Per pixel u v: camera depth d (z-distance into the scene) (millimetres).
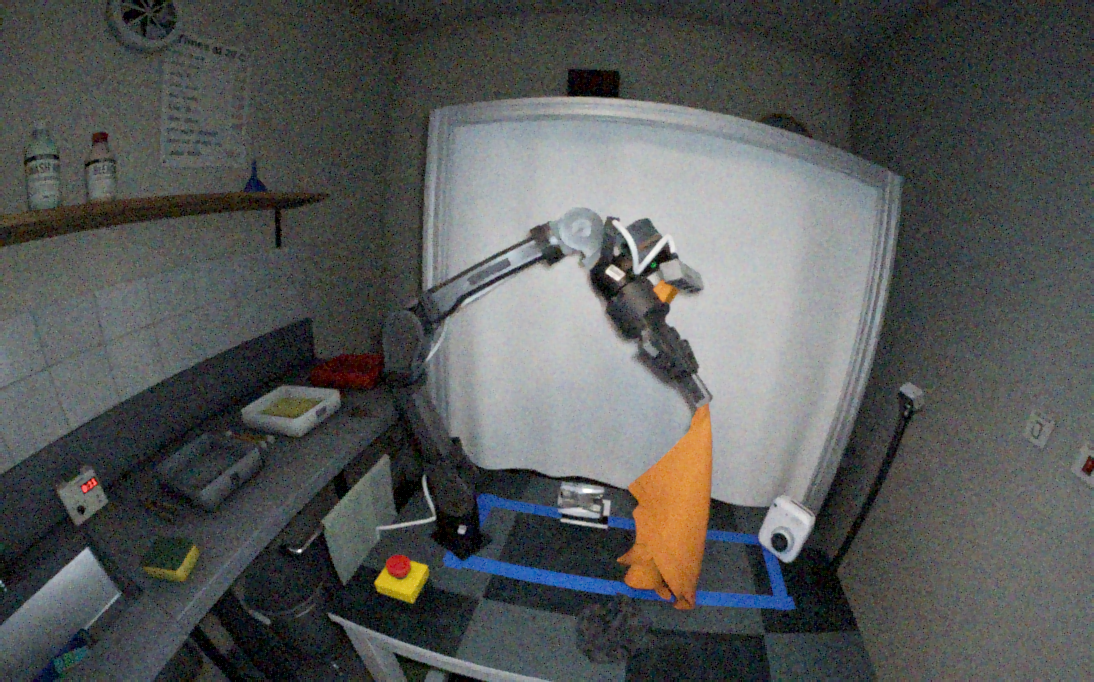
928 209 628
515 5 852
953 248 567
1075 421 264
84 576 350
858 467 1046
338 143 1017
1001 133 283
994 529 460
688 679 485
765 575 670
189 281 646
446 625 555
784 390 729
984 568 467
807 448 802
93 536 358
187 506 493
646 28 899
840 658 477
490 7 858
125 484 502
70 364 359
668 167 578
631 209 630
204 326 742
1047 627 261
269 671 507
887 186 428
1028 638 297
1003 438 459
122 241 411
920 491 755
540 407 874
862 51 631
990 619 410
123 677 207
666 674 495
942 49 319
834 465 730
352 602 564
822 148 437
